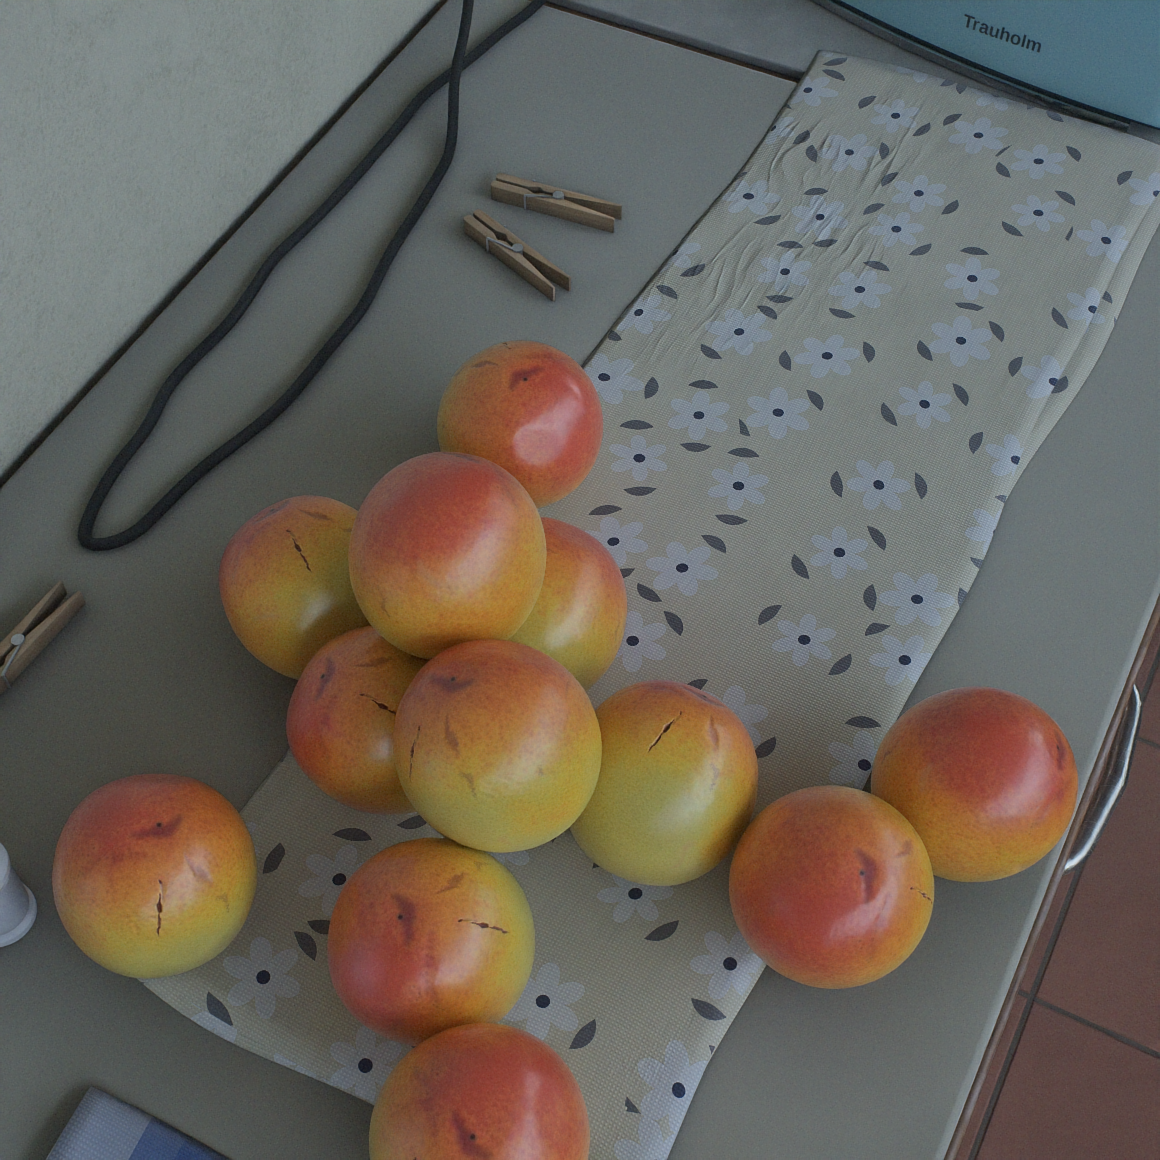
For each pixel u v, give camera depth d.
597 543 0.700
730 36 1.000
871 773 0.706
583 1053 0.633
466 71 0.983
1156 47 0.906
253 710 0.726
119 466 0.801
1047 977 1.494
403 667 0.645
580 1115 0.565
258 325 0.863
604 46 0.995
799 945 0.598
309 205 0.916
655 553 0.772
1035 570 0.767
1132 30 0.908
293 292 0.876
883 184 0.919
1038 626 0.749
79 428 0.822
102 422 0.824
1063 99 0.952
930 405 0.823
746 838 0.625
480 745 0.579
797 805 0.616
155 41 0.797
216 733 0.720
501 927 0.592
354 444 0.815
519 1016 0.642
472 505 0.610
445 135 0.949
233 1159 0.613
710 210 0.910
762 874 0.607
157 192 0.844
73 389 0.841
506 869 0.619
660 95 0.968
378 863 0.602
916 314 0.861
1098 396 0.829
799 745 0.711
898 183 0.920
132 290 0.855
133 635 0.750
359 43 0.968
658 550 0.773
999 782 0.619
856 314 0.861
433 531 0.605
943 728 0.634
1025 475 0.800
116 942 0.603
